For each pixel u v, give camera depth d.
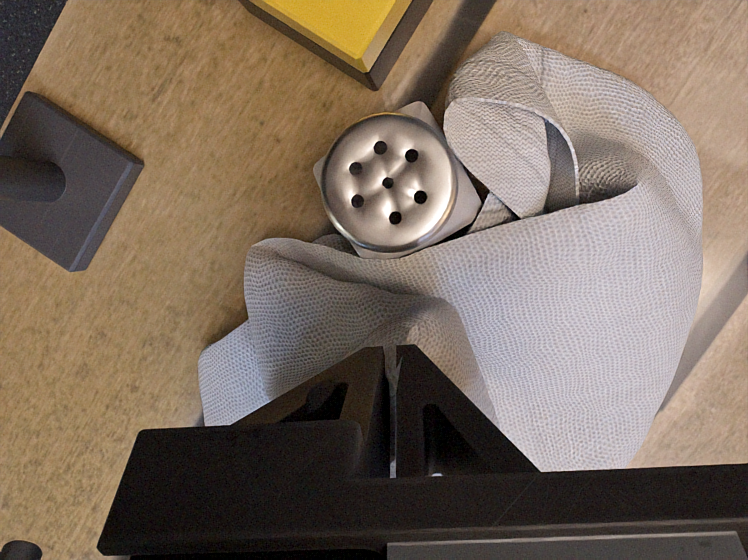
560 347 0.224
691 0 0.244
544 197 0.199
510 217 0.205
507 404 0.247
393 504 0.072
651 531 0.068
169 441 0.082
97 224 0.269
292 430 0.082
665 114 0.239
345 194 0.171
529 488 0.072
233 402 0.257
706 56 0.246
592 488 0.071
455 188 0.168
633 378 0.235
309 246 0.221
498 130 0.185
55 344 0.288
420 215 0.169
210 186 0.273
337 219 0.171
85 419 0.290
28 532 0.299
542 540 0.070
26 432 0.294
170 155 0.274
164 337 0.282
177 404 0.284
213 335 0.279
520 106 0.177
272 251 0.232
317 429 0.081
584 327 0.219
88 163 0.266
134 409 0.287
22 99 0.267
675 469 0.072
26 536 0.299
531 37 0.252
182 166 0.274
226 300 0.277
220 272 0.276
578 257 0.197
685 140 0.241
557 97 0.237
